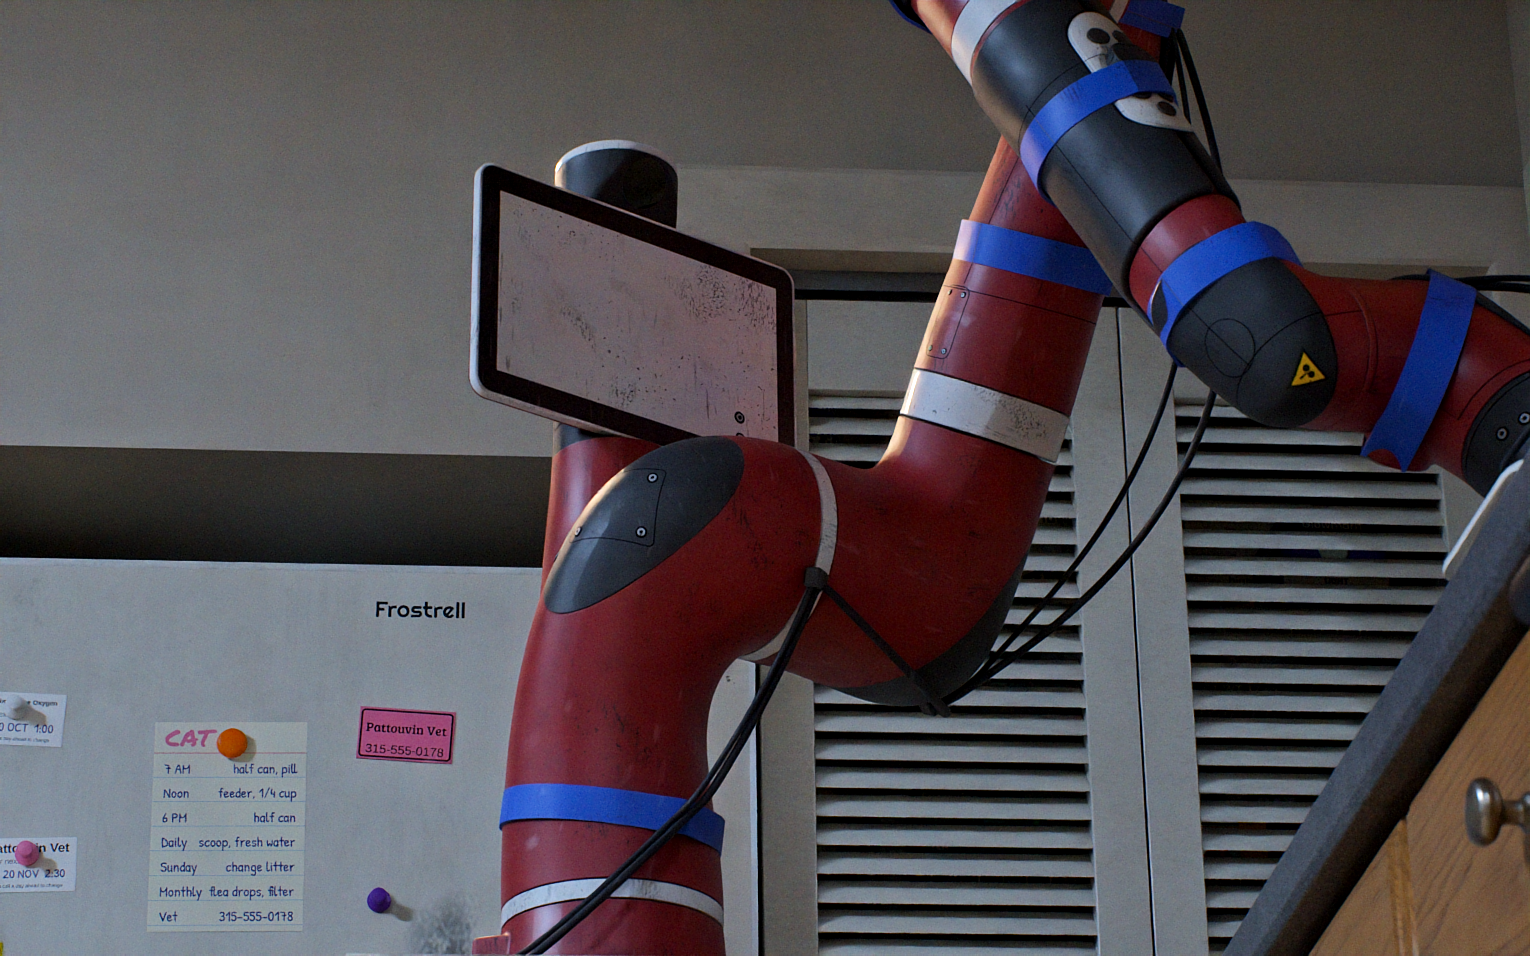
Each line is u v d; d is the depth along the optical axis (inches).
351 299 144.79
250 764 134.32
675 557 87.85
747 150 148.94
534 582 138.18
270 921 131.93
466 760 135.05
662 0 151.56
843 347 146.92
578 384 92.31
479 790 134.61
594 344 93.10
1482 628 63.88
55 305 143.69
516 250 92.53
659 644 87.77
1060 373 92.98
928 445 92.75
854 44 151.40
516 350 91.41
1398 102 152.25
